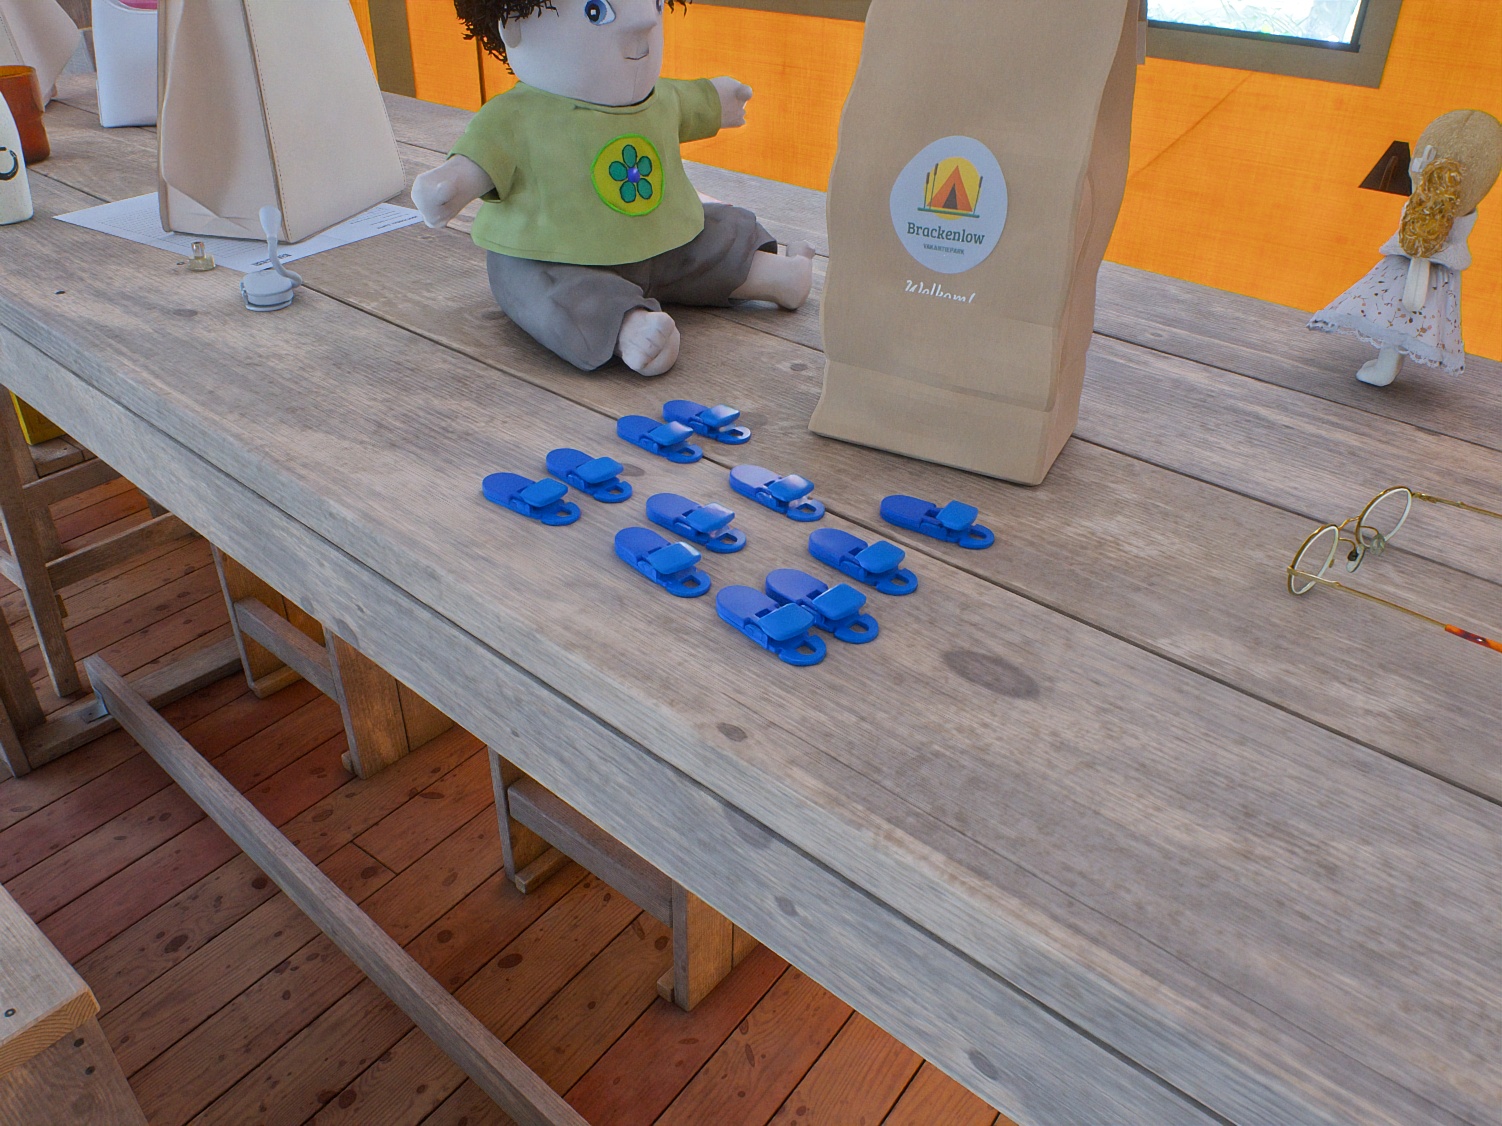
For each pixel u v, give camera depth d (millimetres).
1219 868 385
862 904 412
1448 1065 320
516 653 511
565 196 727
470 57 2029
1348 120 1264
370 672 1872
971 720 449
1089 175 576
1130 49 565
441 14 2025
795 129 1697
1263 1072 319
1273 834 399
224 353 749
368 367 734
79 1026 736
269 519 644
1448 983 345
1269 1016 334
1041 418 588
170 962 1617
